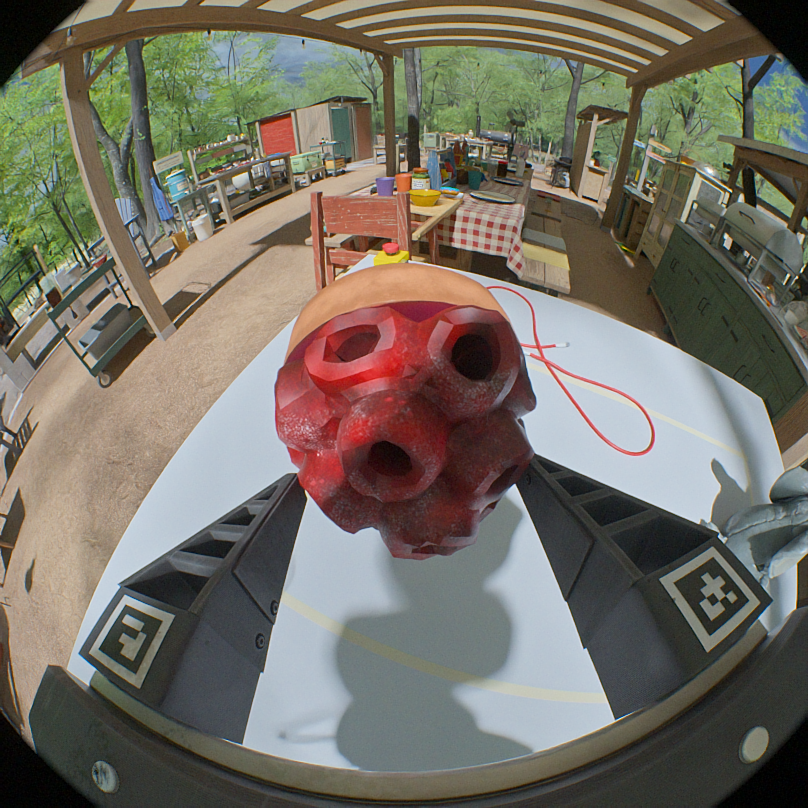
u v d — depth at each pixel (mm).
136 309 1829
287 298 2049
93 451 1200
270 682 213
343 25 1454
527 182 1866
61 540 789
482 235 1210
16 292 1190
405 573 311
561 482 76
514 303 640
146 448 1245
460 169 1518
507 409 83
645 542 51
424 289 79
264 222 3473
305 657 240
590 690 189
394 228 853
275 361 529
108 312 1585
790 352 489
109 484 1081
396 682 226
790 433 397
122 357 1762
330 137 5985
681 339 1555
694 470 360
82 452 1185
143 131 2526
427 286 80
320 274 1056
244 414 454
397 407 64
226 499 361
